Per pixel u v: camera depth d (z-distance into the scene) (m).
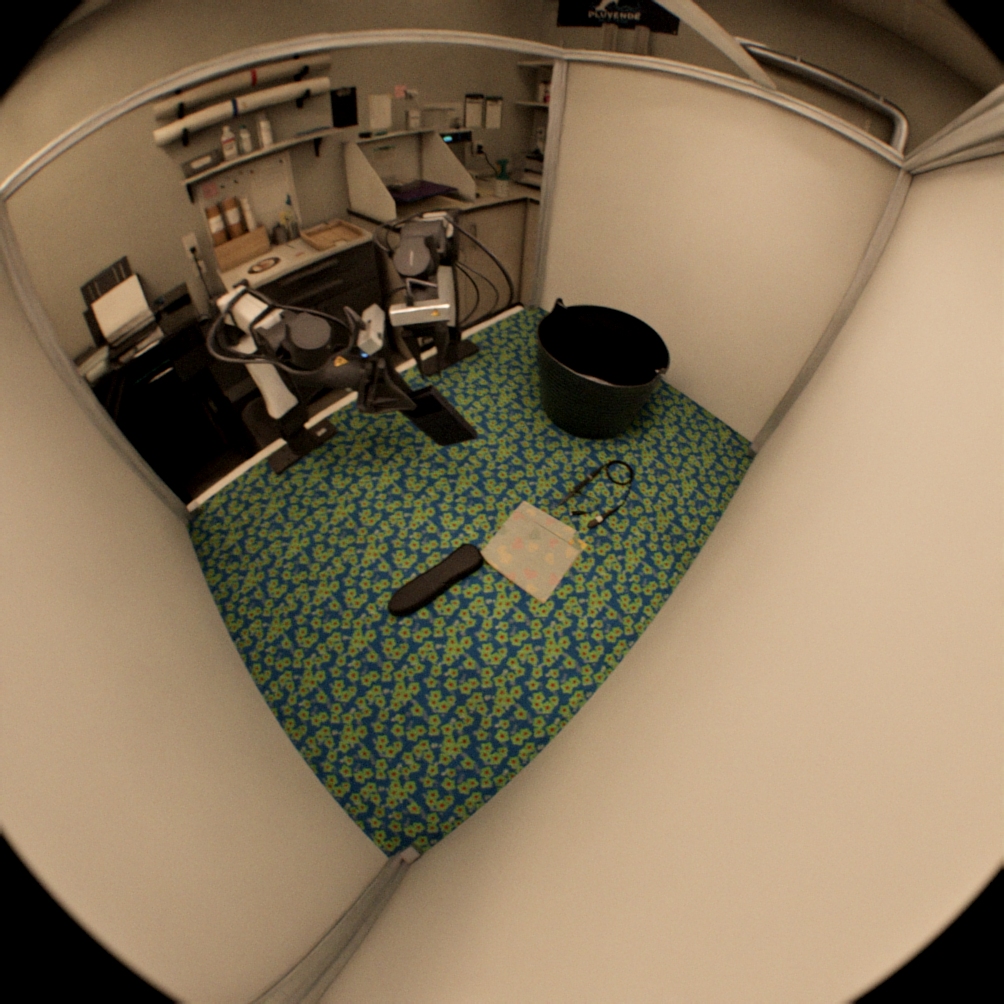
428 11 1.160
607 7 1.241
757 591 0.290
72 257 0.789
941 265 0.166
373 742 0.546
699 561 0.719
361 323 0.488
